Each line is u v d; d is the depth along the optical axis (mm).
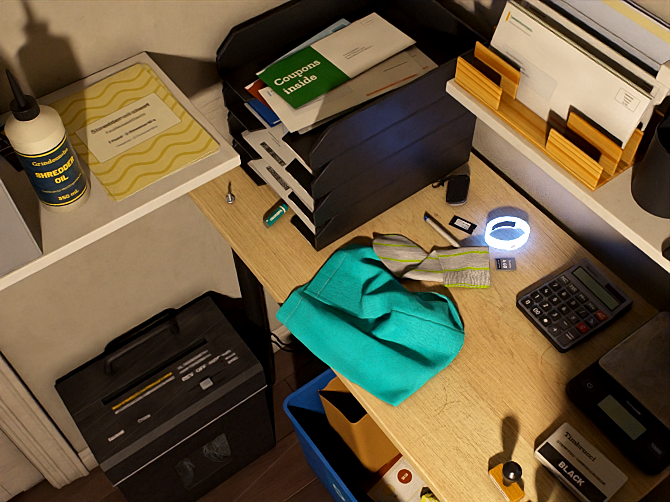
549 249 1242
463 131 1277
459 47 1210
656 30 933
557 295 1176
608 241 1219
